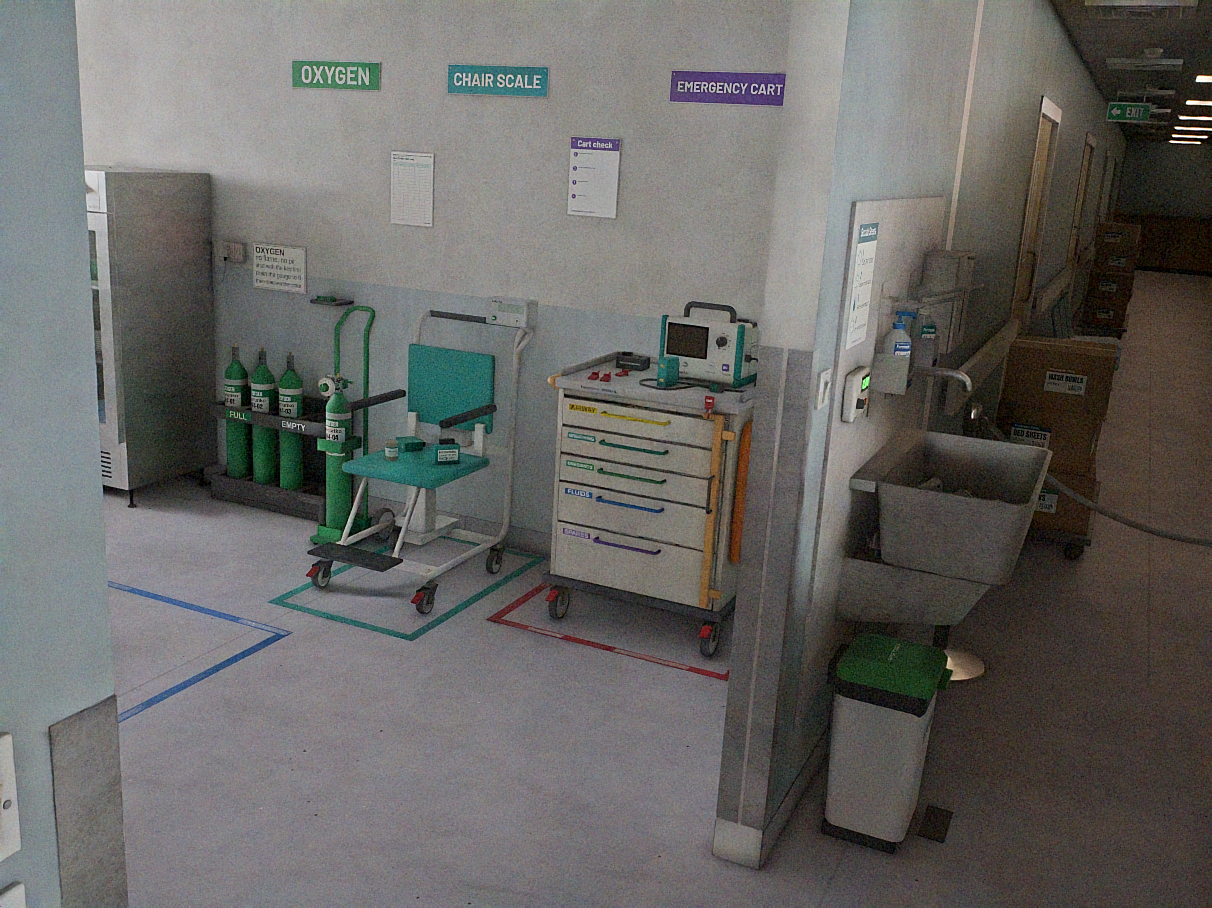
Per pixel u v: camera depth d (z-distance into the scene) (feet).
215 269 17.623
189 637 12.838
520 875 8.985
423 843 9.321
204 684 11.771
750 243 13.916
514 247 15.316
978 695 12.569
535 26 14.531
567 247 14.980
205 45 16.818
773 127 13.506
